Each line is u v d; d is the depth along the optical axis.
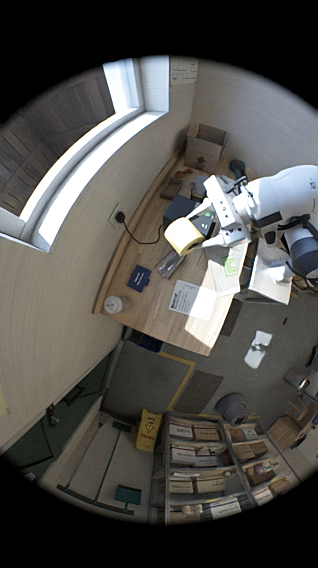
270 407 1.486
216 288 0.659
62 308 0.379
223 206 0.169
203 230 0.514
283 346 1.531
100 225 0.420
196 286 0.663
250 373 1.522
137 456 0.855
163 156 0.546
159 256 0.670
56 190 0.258
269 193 0.142
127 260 0.670
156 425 1.287
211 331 0.657
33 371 0.257
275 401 1.490
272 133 0.319
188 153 0.575
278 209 0.148
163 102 0.222
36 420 0.220
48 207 0.255
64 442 0.452
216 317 0.659
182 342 0.655
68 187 0.257
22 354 0.215
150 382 1.525
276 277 0.743
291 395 1.487
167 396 1.516
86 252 0.412
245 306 1.556
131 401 1.512
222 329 1.543
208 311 0.658
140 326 0.659
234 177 0.691
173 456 0.778
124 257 0.671
